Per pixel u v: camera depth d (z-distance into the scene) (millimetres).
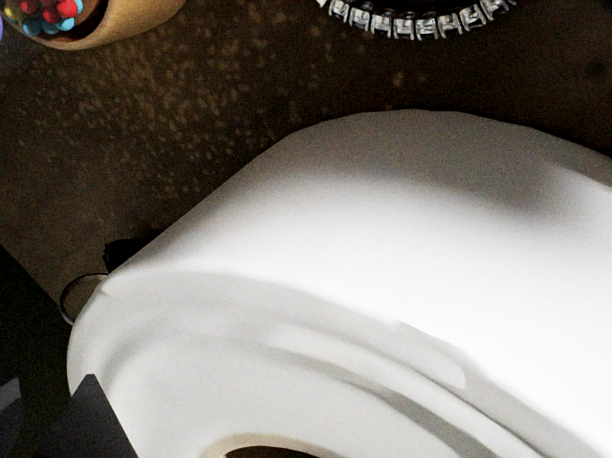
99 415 129
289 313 114
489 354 98
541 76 131
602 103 128
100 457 111
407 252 112
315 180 133
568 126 133
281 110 169
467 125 138
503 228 115
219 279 120
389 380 109
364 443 123
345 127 151
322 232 118
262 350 124
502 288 106
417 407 109
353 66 152
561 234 115
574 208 120
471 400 102
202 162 194
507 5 122
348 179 130
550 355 100
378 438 120
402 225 117
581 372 99
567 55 127
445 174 126
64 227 251
